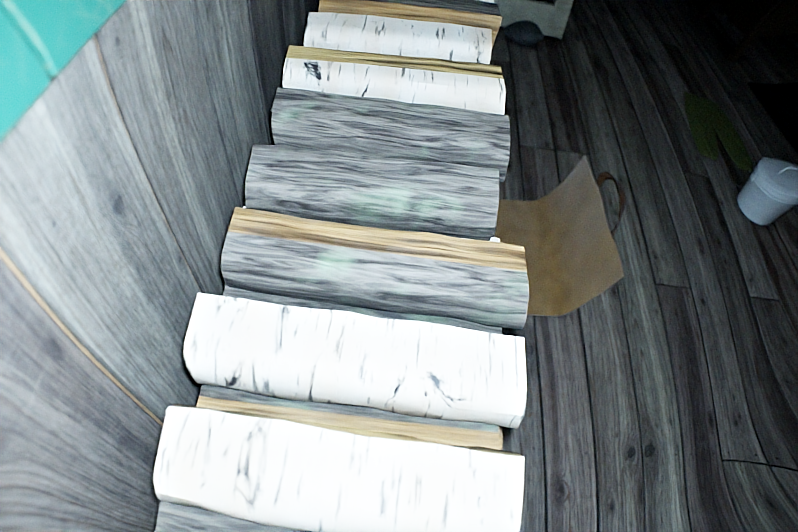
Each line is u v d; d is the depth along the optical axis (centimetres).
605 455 124.4
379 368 48.3
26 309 31.5
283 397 51.0
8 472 30.4
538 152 189.7
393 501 41.4
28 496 32.4
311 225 58.1
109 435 45.6
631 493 118.4
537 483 119.9
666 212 175.9
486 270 55.8
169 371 60.1
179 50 51.1
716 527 112.8
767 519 115.2
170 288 57.8
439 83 75.8
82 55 33.4
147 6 41.6
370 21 85.3
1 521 30.8
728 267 163.2
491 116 71.6
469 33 84.8
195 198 62.1
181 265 60.2
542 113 203.9
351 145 70.3
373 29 83.7
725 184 189.1
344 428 46.3
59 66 25.1
